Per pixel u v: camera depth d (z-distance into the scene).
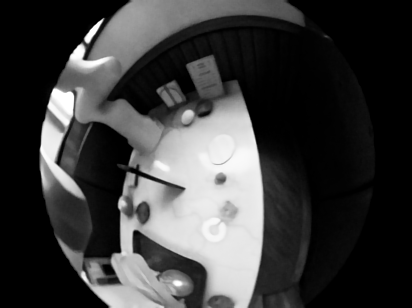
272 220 0.364
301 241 0.252
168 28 0.167
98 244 0.242
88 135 0.330
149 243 0.233
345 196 0.083
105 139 0.476
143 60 0.270
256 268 0.134
